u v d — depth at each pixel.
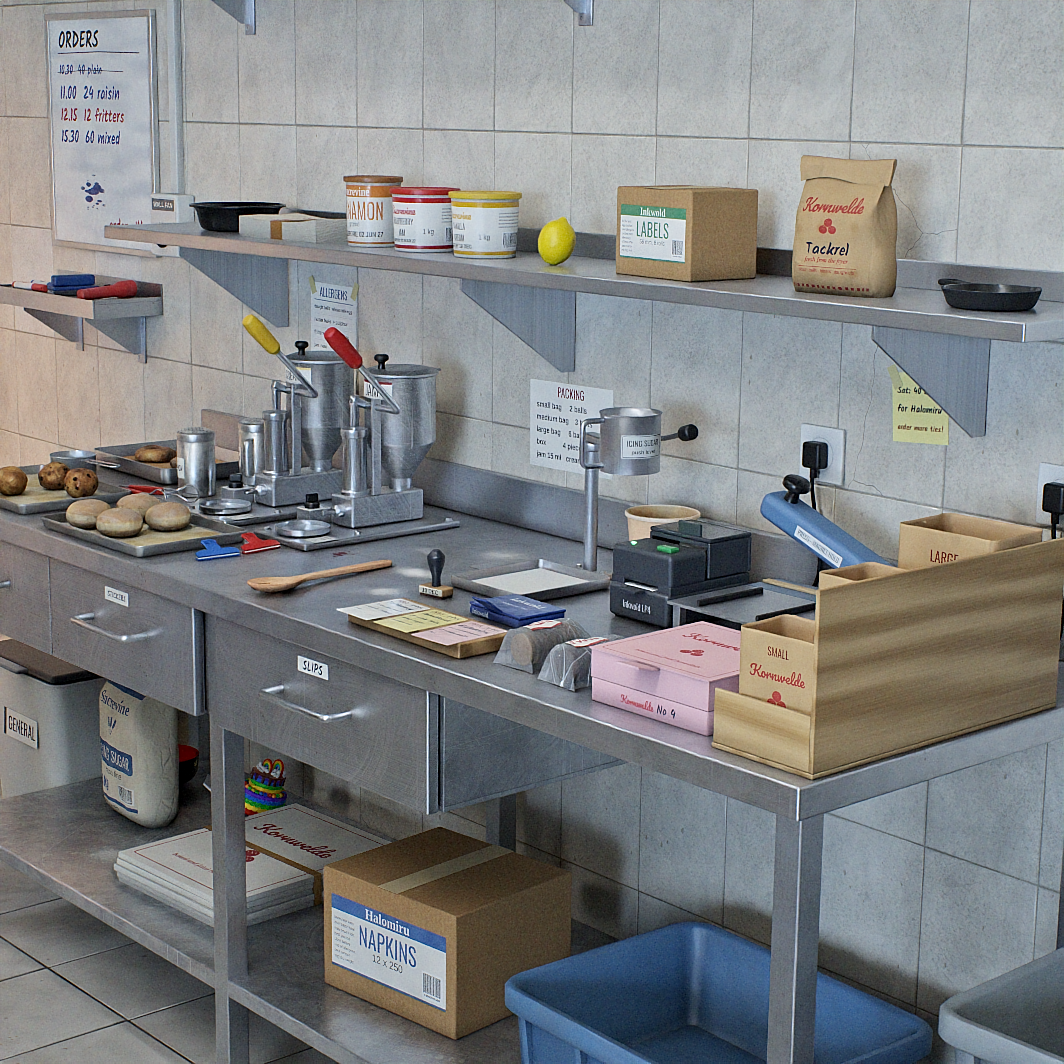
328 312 4.036
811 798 2.293
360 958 3.270
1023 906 2.941
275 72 4.073
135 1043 3.660
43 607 3.632
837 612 2.287
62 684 4.331
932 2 2.864
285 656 3.065
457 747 2.852
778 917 2.383
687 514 3.275
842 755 2.334
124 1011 3.787
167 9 4.305
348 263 3.513
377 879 3.246
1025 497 2.851
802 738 2.310
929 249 2.922
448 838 3.429
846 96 3.000
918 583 2.373
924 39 2.883
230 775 3.285
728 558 2.998
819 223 2.800
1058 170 2.745
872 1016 2.922
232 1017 3.366
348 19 3.873
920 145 2.913
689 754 2.403
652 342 3.367
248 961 3.423
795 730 2.316
